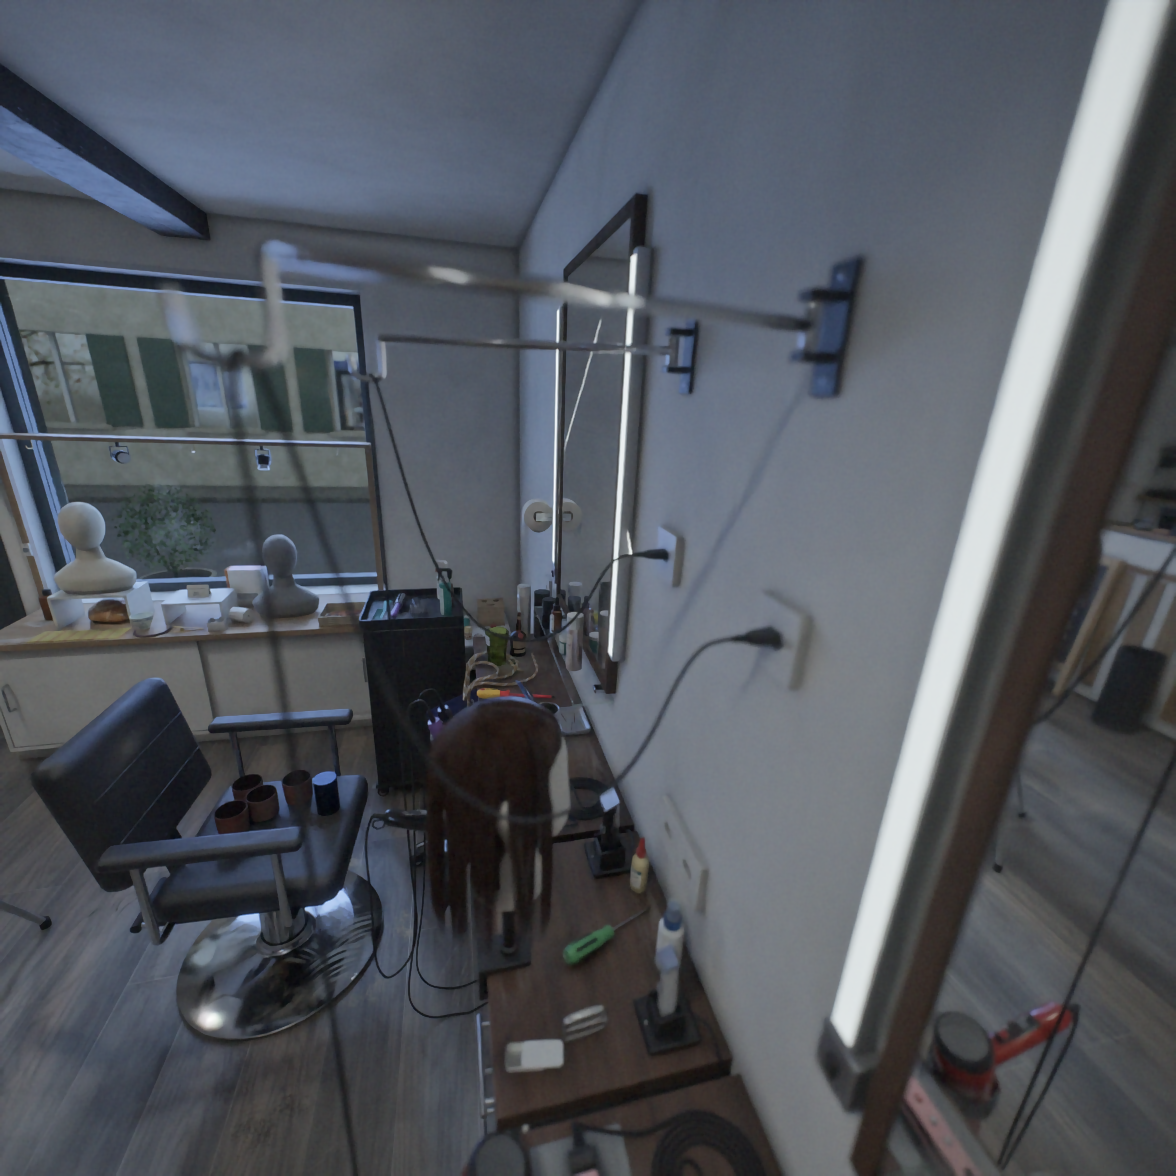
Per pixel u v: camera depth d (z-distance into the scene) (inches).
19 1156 51.48
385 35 45.56
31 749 101.66
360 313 111.93
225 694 107.43
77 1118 54.11
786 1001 26.92
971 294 16.01
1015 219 14.74
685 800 38.10
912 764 17.15
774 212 25.23
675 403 37.01
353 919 73.36
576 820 49.69
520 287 15.41
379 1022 62.84
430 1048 60.59
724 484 30.80
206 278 101.19
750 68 26.75
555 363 77.41
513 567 131.36
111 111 61.45
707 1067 32.39
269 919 66.72
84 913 74.20
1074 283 12.35
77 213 93.18
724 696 31.83
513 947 37.44
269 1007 63.00
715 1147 28.63
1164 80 11.11
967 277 16.11
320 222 98.60
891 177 18.68
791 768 25.63
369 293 106.36
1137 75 11.15
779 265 25.00
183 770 64.95
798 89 23.28
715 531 32.08
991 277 15.42
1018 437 13.58
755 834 29.08
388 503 119.88
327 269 13.35
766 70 25.47
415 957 70.05
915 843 17.39
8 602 109.57
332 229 101.77
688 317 18.39
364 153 68.53
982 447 15.84
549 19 42.64
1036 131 14.17
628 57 43.37
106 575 100.41
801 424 23.87
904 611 18.80
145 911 53.16
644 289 40.58
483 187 77.80
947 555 17.08
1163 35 10.84
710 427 32.18
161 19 45.25
